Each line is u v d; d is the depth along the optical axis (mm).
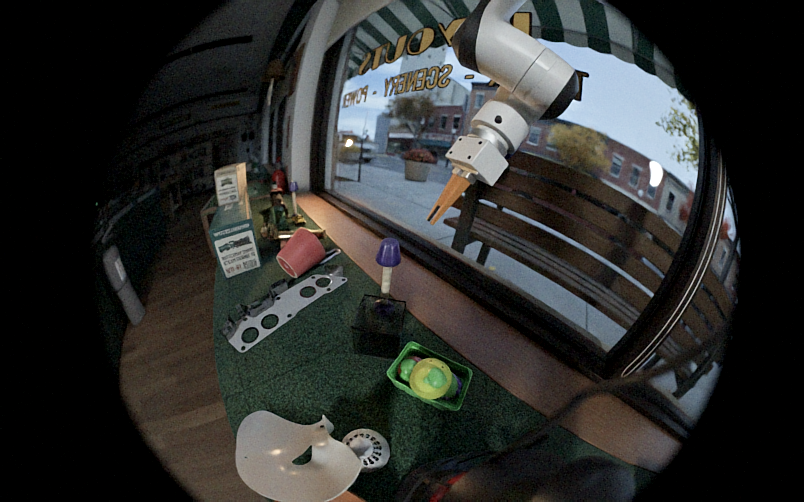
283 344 281
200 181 2929
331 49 656
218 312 278
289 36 797
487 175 256
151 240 755
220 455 206
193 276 926
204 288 887
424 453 179
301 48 593
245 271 401
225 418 365
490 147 229
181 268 927
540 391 268
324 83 805
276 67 595
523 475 55
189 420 225
